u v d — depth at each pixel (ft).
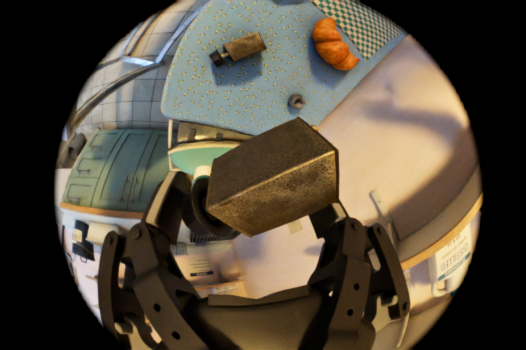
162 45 0.836
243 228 0.210
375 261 0.761
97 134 1.153
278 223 0.220
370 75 0.922
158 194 0.164
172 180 0.191
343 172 1.459
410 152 0.767
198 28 0.200
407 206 0.814
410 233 0.746
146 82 1.467
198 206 0.202
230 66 0.490
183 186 0.234
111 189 1.303
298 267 1.919
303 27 0.297
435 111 0.345
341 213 0.195
